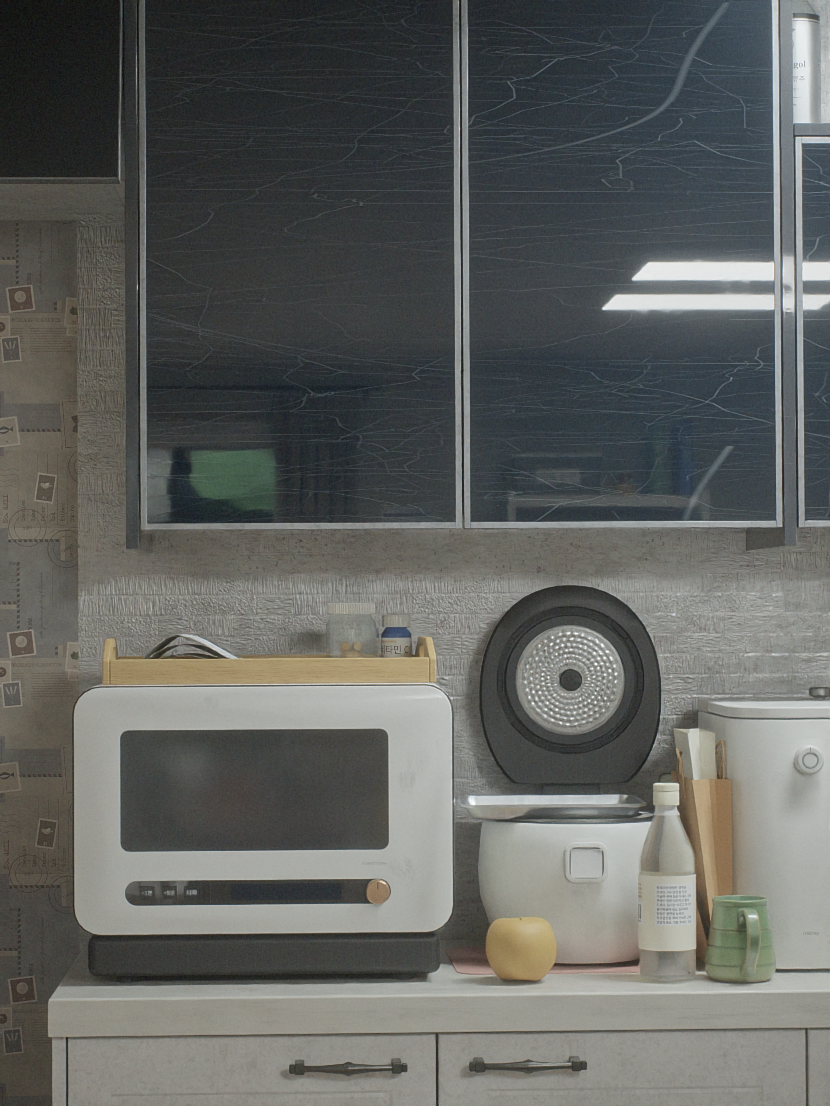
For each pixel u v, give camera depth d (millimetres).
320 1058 3614
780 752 3795
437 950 3717
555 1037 3628
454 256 3878
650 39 3897
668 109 3896
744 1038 3639
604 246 3888
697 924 3861
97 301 4195
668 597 4224
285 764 4076
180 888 3692
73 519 4189
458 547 4211
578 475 3880
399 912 3698
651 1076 3632
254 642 4195
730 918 3695
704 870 3806
